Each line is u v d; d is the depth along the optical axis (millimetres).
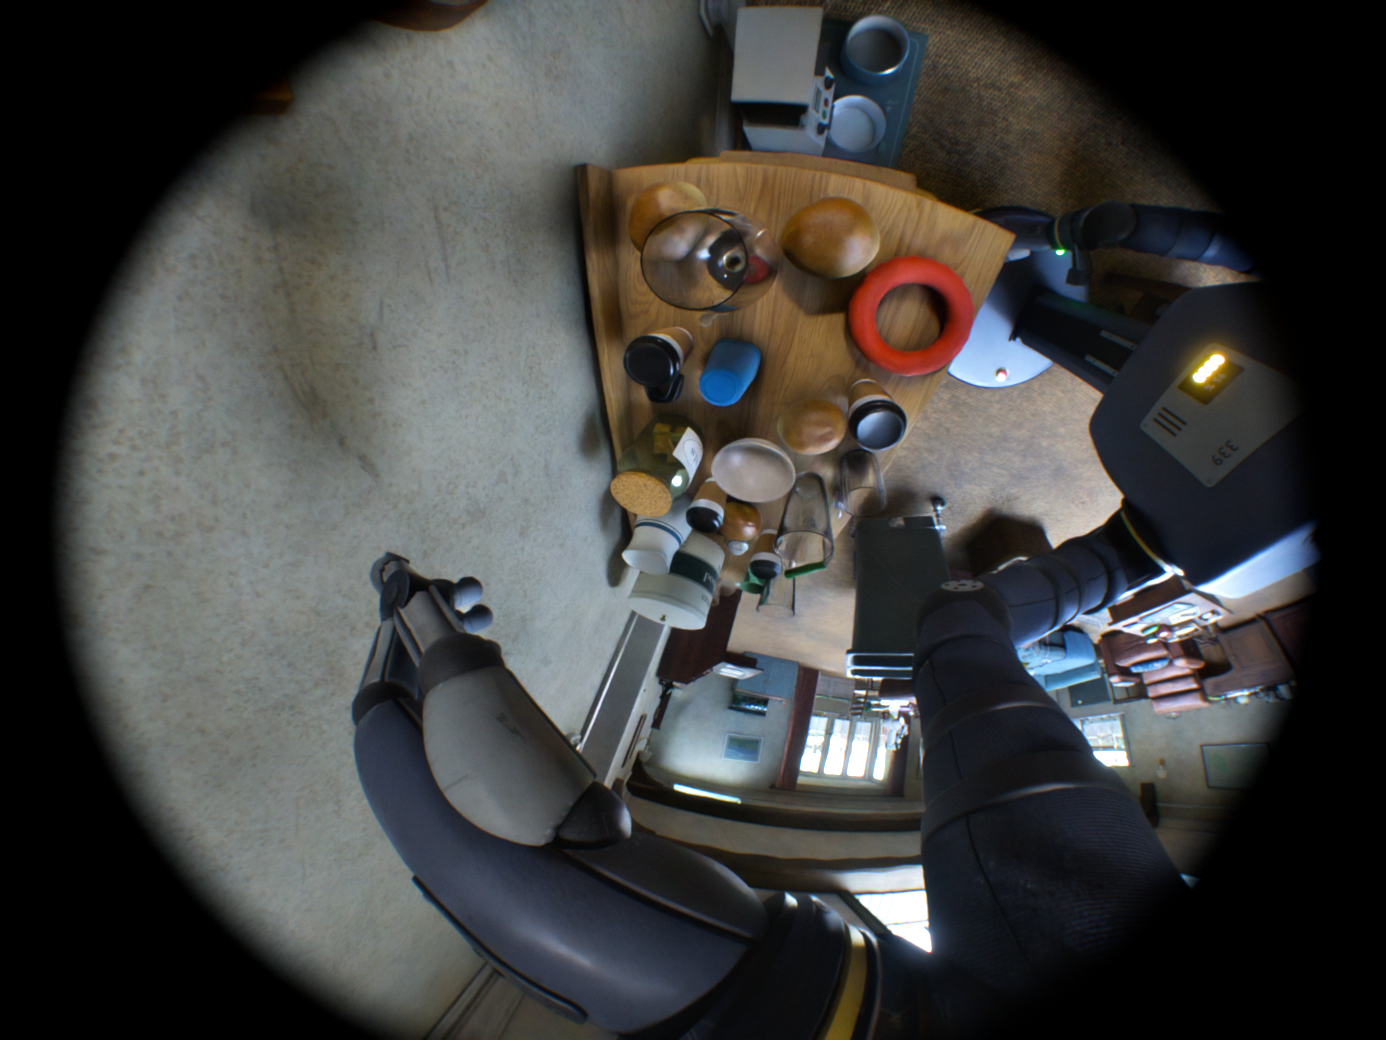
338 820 86
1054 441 718
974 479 1059
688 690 4735
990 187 256
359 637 145
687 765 3893
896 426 256
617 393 407
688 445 425
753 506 568
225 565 55
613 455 542
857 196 147
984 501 1121
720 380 289
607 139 159
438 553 221
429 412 175
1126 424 133
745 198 180
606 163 184
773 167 146
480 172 97
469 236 127
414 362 145
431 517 206
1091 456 651
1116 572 138
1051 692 2763
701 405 428
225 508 54
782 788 3525
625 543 754
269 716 67
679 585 636
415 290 118
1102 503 746
